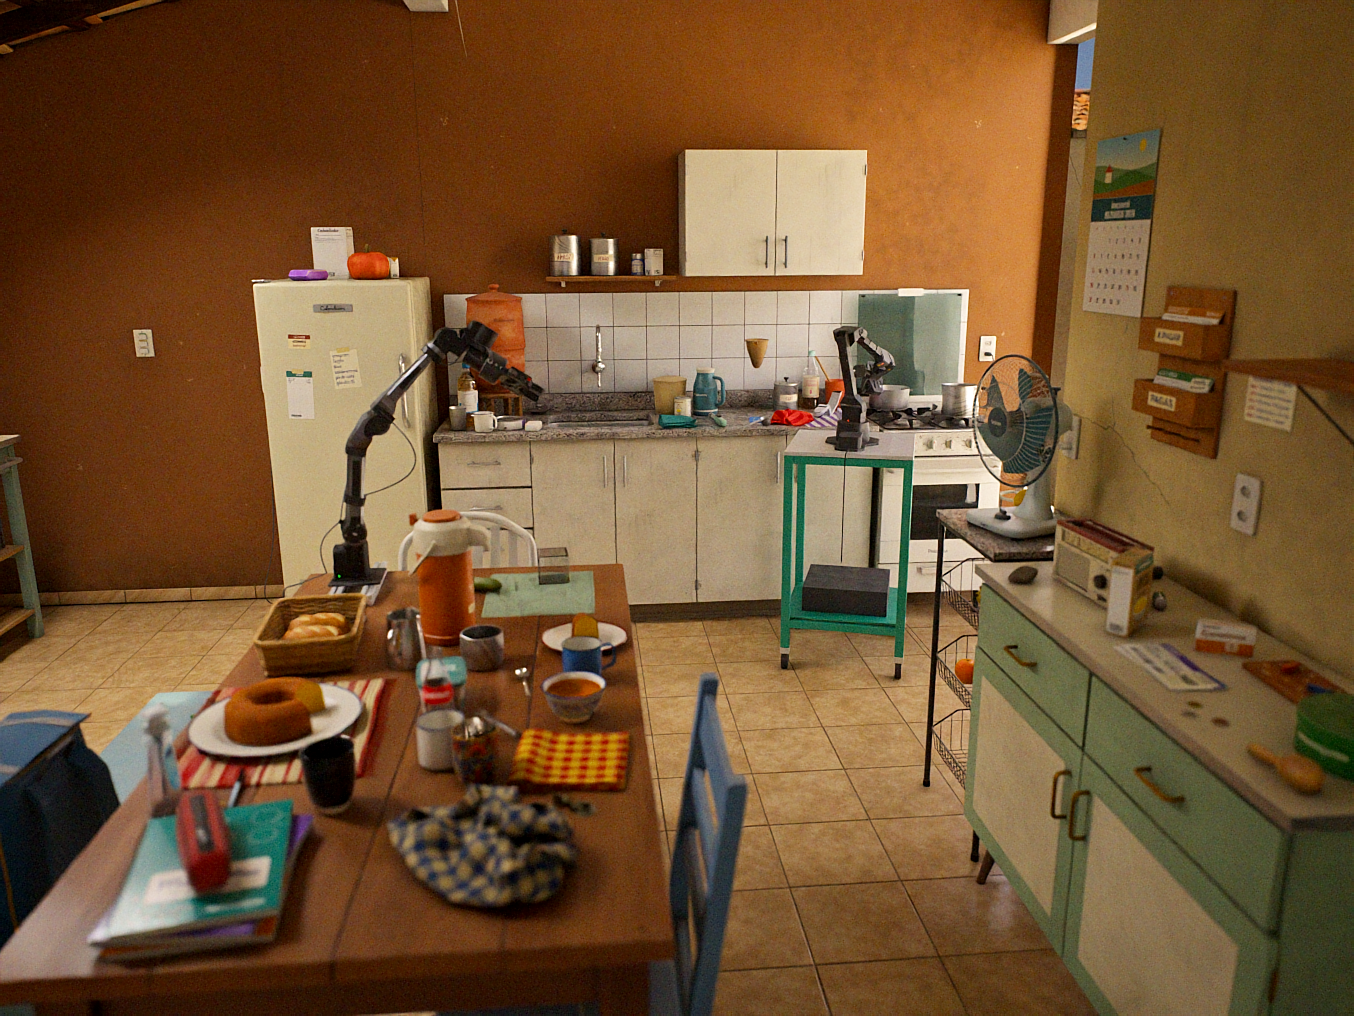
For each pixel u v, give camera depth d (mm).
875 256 4762
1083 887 2032
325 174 4461
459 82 4419
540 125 4491
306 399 4073
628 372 4782
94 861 1475
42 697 3827
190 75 4318
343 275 4307
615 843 1512
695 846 1763
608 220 4615
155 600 4841
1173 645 2008
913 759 3329
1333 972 1494
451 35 4371
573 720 1891
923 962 2387
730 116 4554
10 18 3800
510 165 4520
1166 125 2382
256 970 1261
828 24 4497
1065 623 2128
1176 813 1700
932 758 3334
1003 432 2648
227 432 4691
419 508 4222
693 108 4531
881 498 4418
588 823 1565
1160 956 1758
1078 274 2823
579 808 1590
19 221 4396
